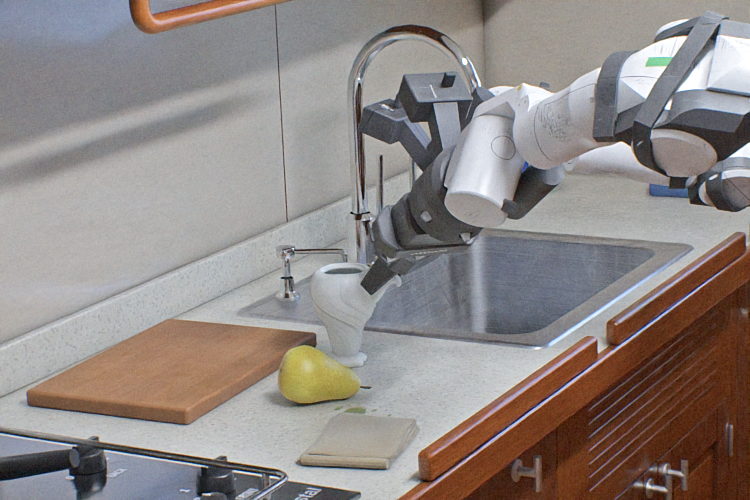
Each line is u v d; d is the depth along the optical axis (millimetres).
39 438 2004
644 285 2686
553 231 3014
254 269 2801
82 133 2448
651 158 1764
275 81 2841
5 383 2329
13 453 2113
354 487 1985
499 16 3417
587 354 2319
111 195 2512
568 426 2396
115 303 2511
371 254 2823
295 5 2873
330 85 2981
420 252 2137
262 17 2796
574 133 1841
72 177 2437
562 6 3355
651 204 3163
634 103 1769
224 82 2722
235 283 2759
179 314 2642
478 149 1960
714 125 1719
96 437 2060
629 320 2433
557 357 2270
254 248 2796
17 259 2355
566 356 2274
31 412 2266
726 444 2948
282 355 2387
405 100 2097
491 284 3015
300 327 2560
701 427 2840
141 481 2012
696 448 2827
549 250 2959
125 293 2536
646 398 2628
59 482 2020
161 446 2132
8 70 2312
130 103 2532
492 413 2097
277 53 2841
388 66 3139
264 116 2822
